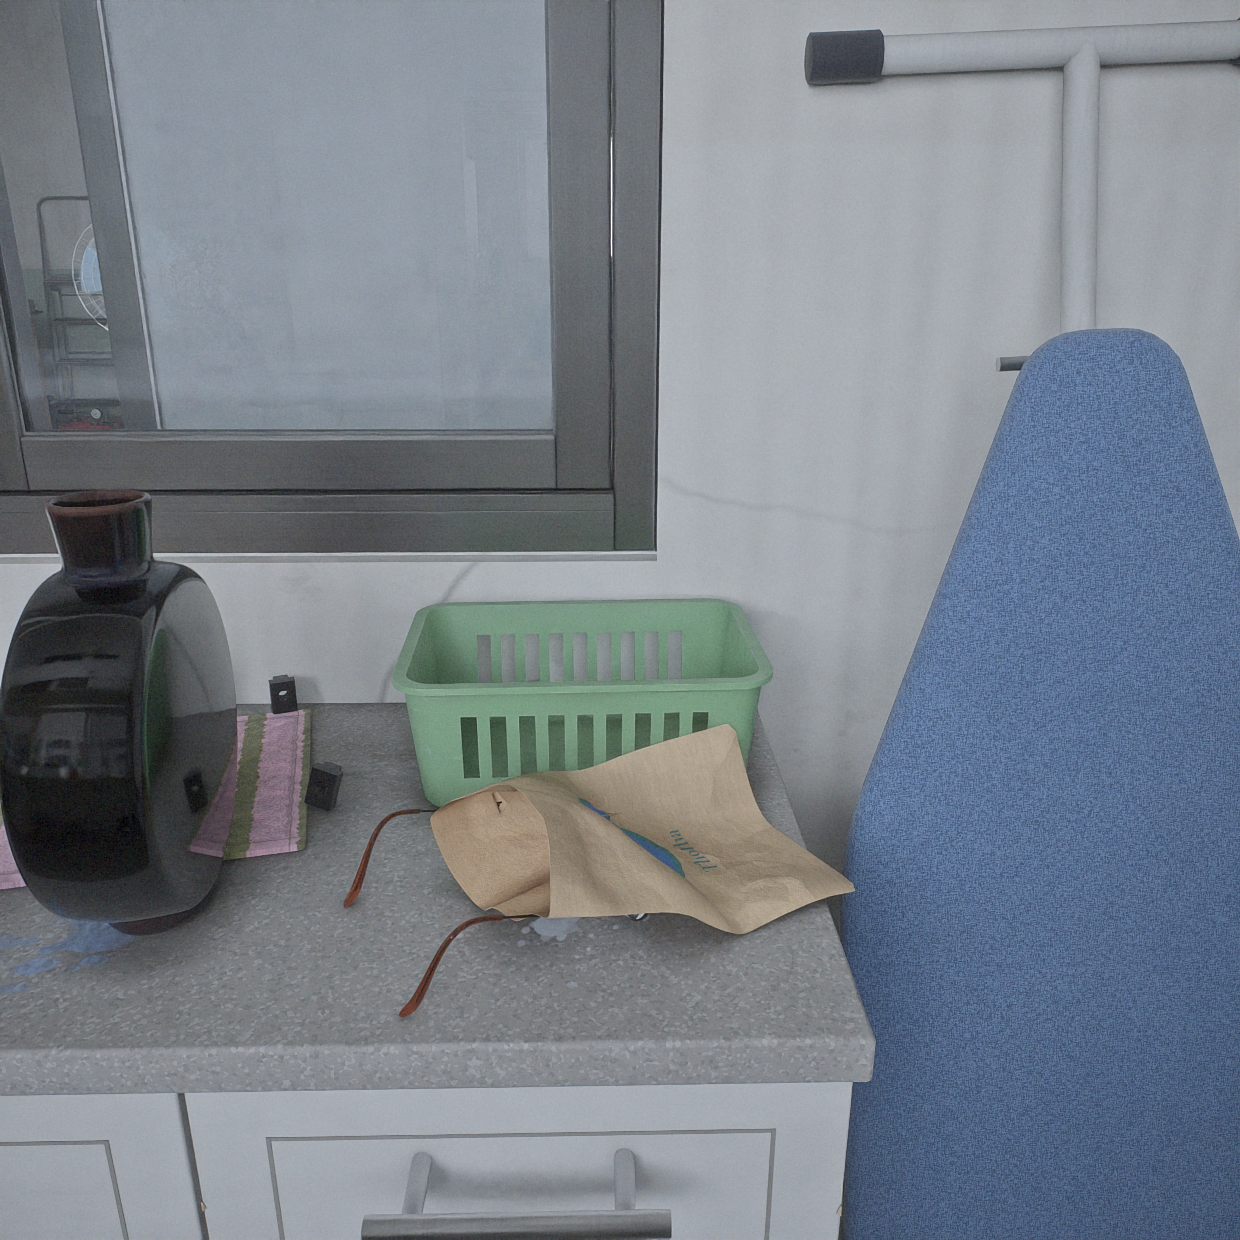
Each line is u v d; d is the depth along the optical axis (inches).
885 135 27.39
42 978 19.97
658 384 29.89
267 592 31.07
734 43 26.59
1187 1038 27.71
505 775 25.65
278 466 30.07
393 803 26.34
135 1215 20.00
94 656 17.99
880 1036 27.53
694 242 28.14
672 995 19.57
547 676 30.53
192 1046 18.29
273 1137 19.46
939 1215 28.53
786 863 23.30
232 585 30.98
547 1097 19.31
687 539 30.86
